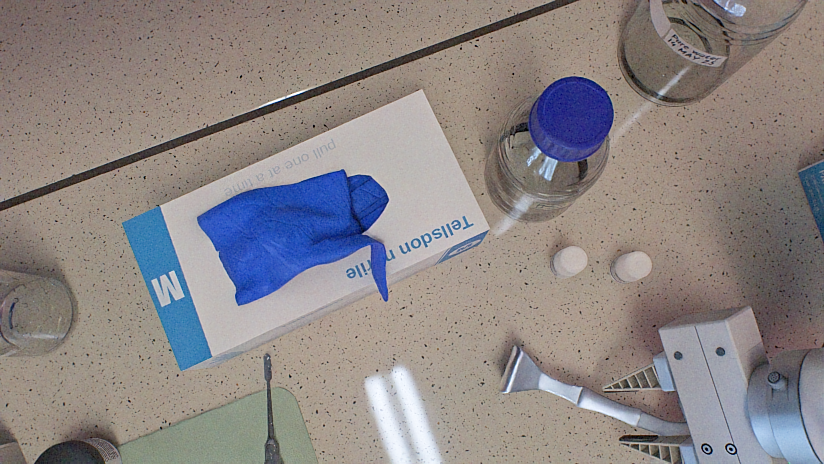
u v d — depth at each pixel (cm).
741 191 62.2
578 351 60.1
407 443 59.0
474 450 58.9
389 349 60.3
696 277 61.0
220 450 58.7
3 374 60.2
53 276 61.6
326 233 52.3
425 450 58.9
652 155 62.8
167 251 53.1
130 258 61.8
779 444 42.9
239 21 65.3
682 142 63.0
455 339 60.4
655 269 61.2
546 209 54.9
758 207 62.0
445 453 58.9
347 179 53.6
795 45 64.4
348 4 65.5
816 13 64.9
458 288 61.1
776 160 62.7
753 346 47.3
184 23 65.3
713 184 62.4
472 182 62.6
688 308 60.6
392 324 60.6
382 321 60.7
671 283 61.0
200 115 63.8
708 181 62.4
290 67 64.5
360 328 60.6
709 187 62.3
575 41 64.7
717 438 47.9
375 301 61.0
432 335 60.4
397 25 65.1
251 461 58.5
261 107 63.9
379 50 64.7
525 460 58.7
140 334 60.7
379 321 60.7
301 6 65.5
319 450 59.0
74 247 62.0
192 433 58.9
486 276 61.2
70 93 64.3
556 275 60.3
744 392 45.8
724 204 62.1
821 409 40.8
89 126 63.8
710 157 62.8
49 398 59.9
